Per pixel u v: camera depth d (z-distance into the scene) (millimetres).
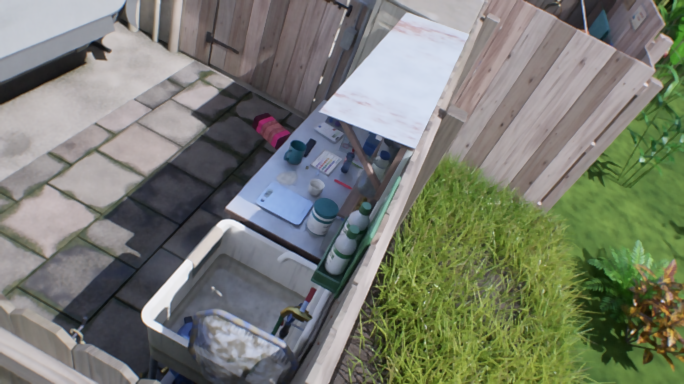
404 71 1863
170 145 3352
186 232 2898
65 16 2873
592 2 4583
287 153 2247
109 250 2640
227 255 2077
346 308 1027
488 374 2493
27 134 2991
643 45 3328
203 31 3950
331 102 1573
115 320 2388
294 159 2285
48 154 2942
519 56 3204
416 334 2589
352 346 2404
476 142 3686
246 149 3592
